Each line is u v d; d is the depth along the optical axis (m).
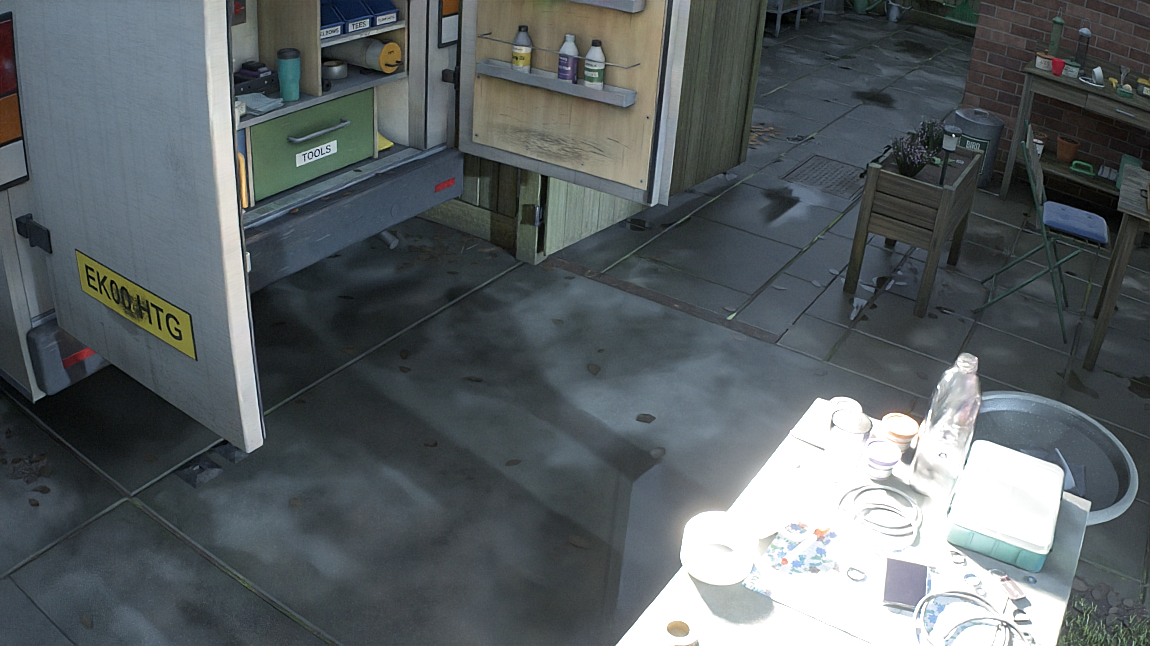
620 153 3.349
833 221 4.872
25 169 2.288
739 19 4.748
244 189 1.851
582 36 3.242
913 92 7.438
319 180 3.441
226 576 2.460
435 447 3.032
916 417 3.359
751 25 4.871
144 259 1.992
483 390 3.330
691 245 4.483
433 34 3.572
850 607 1.426
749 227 4.719
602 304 3.925
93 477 2.745
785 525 1.553
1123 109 4.778
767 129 6.136
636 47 3.150
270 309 3.713
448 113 3.815
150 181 1.863
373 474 2.892
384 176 3.555
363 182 3.490
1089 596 2.551
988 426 2.131
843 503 1.652
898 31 9.737
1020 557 1.500
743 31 4.825
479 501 2.822
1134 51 5.043
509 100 3.512
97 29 1.793
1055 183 5.673
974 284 4.358
